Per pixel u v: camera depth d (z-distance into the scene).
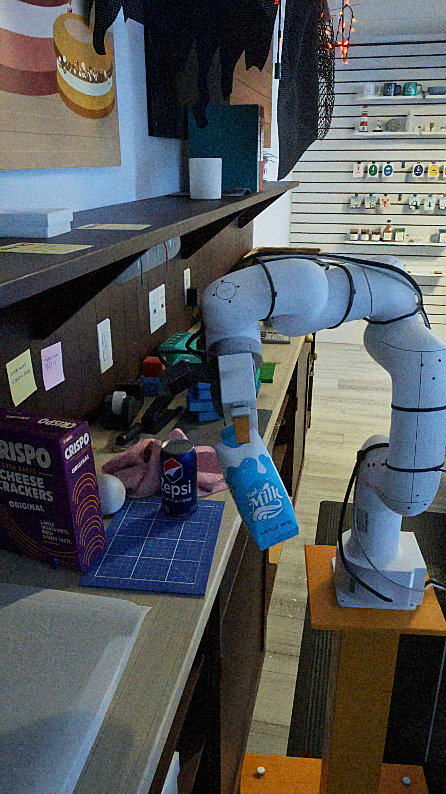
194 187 1.503
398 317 0.842
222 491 1.072
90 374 1.313
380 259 0.842
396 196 4.606
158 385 1.481
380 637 1.048
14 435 0.802
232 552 1.065
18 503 0.848
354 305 0.834
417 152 4.466
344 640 1.057
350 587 1.018
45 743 0.594
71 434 0.789
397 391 0.800
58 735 0.603
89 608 0.775
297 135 1.669
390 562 1.000
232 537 0.957
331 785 1.194
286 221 4.581
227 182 1.836
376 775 1.174
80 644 0.717
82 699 0.644
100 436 1.285
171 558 0.887
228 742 1.252
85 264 0.662
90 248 0.699
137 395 1.405
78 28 1.083
